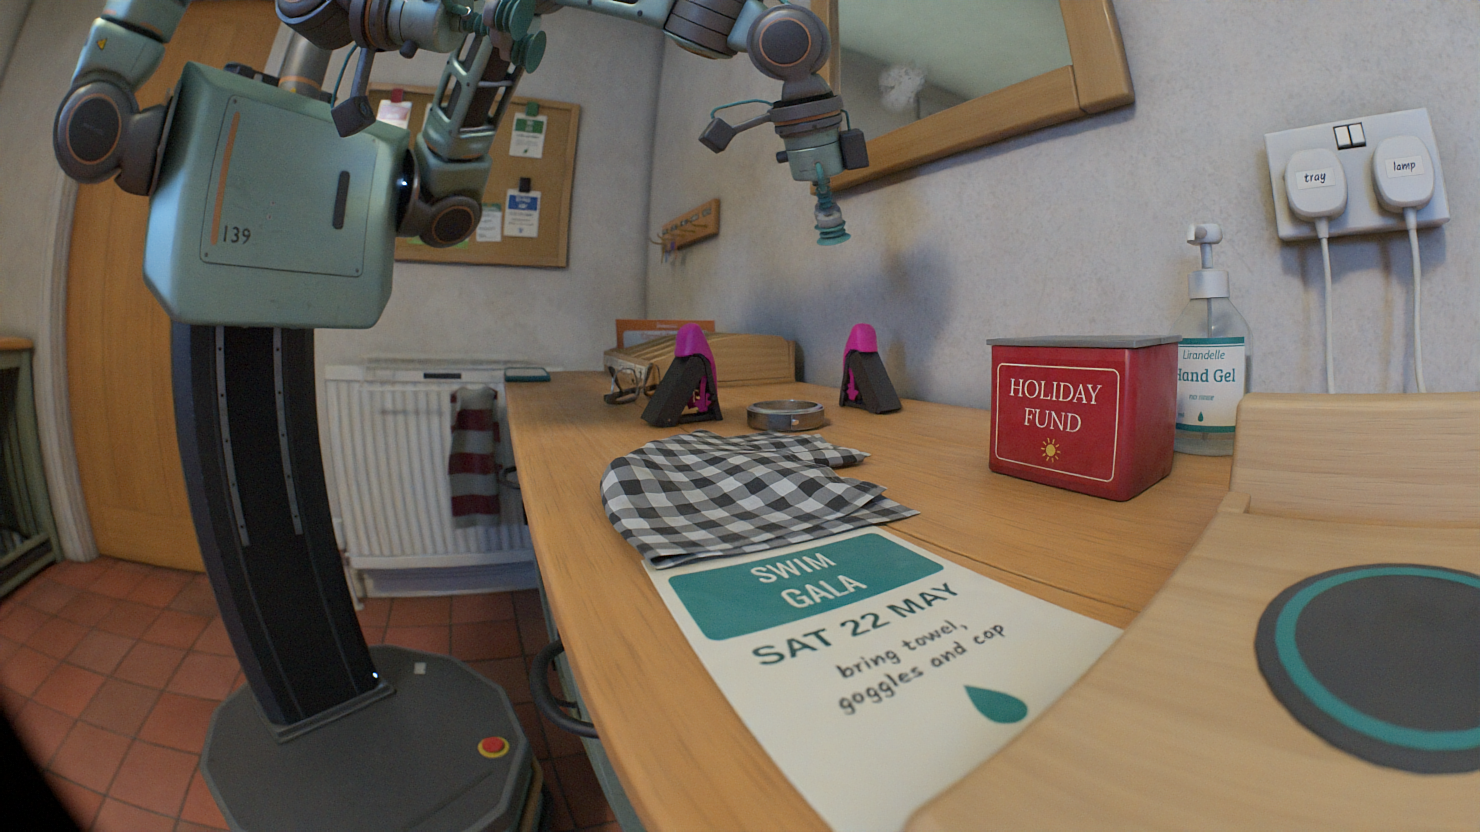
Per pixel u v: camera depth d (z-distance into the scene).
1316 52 0.264
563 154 1.474
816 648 0.123
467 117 0.519
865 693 0.102
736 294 1.077
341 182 0.402
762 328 0.980
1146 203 0.411
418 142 0.527
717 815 0.060
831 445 0.382
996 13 0.534
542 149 1.434
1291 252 0.300
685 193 1.365
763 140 1.011
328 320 0.392
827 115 0.432
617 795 0.394
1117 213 0.436
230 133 0.264
